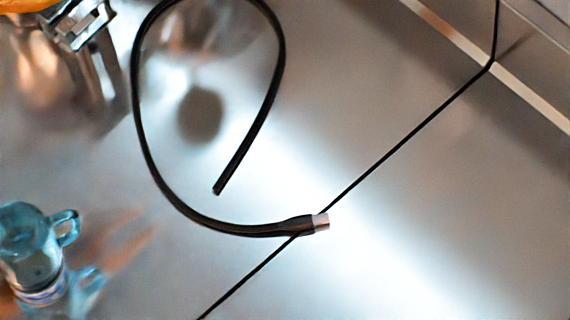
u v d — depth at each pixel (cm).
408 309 111.0
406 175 117.4
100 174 120.0
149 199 118.3
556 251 112.5
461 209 115.2
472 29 121.0
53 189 119.6
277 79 122.7
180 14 128.1
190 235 116.2
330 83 122.8
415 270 112.7
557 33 111.6
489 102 120.4
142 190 118.8
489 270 112.2
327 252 114.3
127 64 125.7
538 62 115.5
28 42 128.0
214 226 116.0
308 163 118.8
